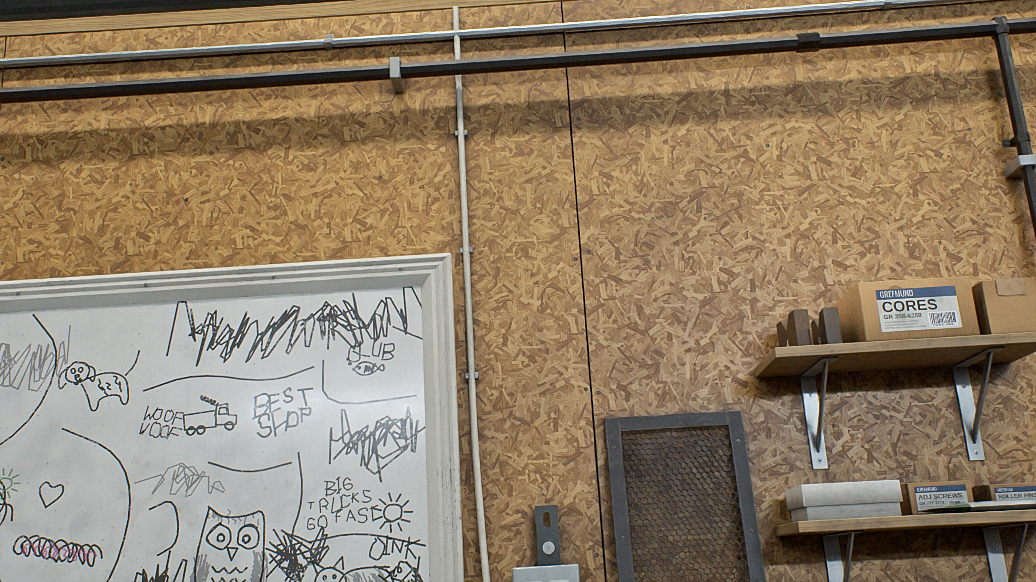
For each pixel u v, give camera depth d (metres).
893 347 1.748
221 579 1.820
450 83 2.130
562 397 1.936
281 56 2.162
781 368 1.852
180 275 1.973
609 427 1.898
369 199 2.064
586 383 1.942
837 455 1.888
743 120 2.083
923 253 1.990
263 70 2.154
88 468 1.885
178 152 2.108
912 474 1.874
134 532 1.849
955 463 1.877
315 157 2.094
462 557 1.811
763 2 2.156
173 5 5.881
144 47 2.179
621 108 2.100
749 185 2.043
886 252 1.993
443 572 1.801
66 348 1.950
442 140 2.094
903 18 2.133
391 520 1.838
